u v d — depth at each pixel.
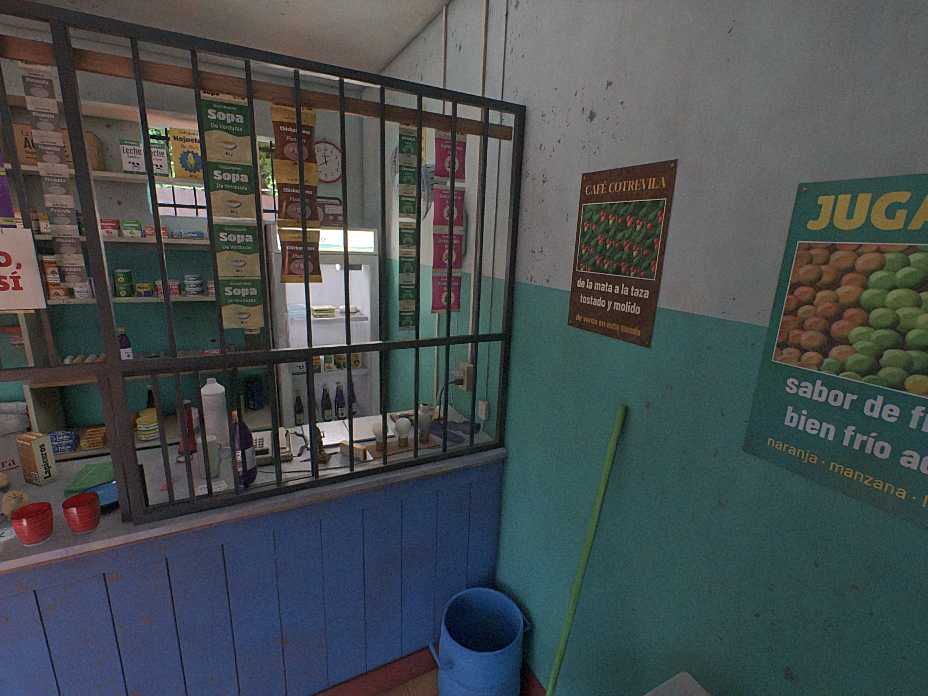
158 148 2.322
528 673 1.676
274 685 1.477
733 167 0.854
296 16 1.948
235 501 1.274
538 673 1.614
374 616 1.601
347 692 1.610
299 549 1.402
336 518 1.436
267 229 2.560
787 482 0.817
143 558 1.184
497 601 1.694
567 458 1.368
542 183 1.363
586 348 1.255
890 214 0.657
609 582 1.249
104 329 1.039
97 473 1.376
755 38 0.801
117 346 1.059
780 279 0.796
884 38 0.649
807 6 0.728
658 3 0.965
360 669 1.628
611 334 1.163
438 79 1.930
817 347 0.754
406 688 1.708
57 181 0.989
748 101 0.820
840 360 0.727
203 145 1.049
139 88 0.972
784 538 0.828
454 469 1.571
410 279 1.430
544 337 1.421
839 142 0.706
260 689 1.456
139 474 1.159
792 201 0.771
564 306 1.323
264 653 1.432
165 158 2.345
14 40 0.882
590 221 1.197
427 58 2.013
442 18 1.853
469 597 1.699
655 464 1.076
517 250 1.511
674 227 0.977
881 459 0.690
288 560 1.393
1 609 1.075
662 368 1.035
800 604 0.812
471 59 1.678
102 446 2.420
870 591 0.718
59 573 1.103
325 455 1.523
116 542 1.126
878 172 0.667
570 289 1.293
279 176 1.185
